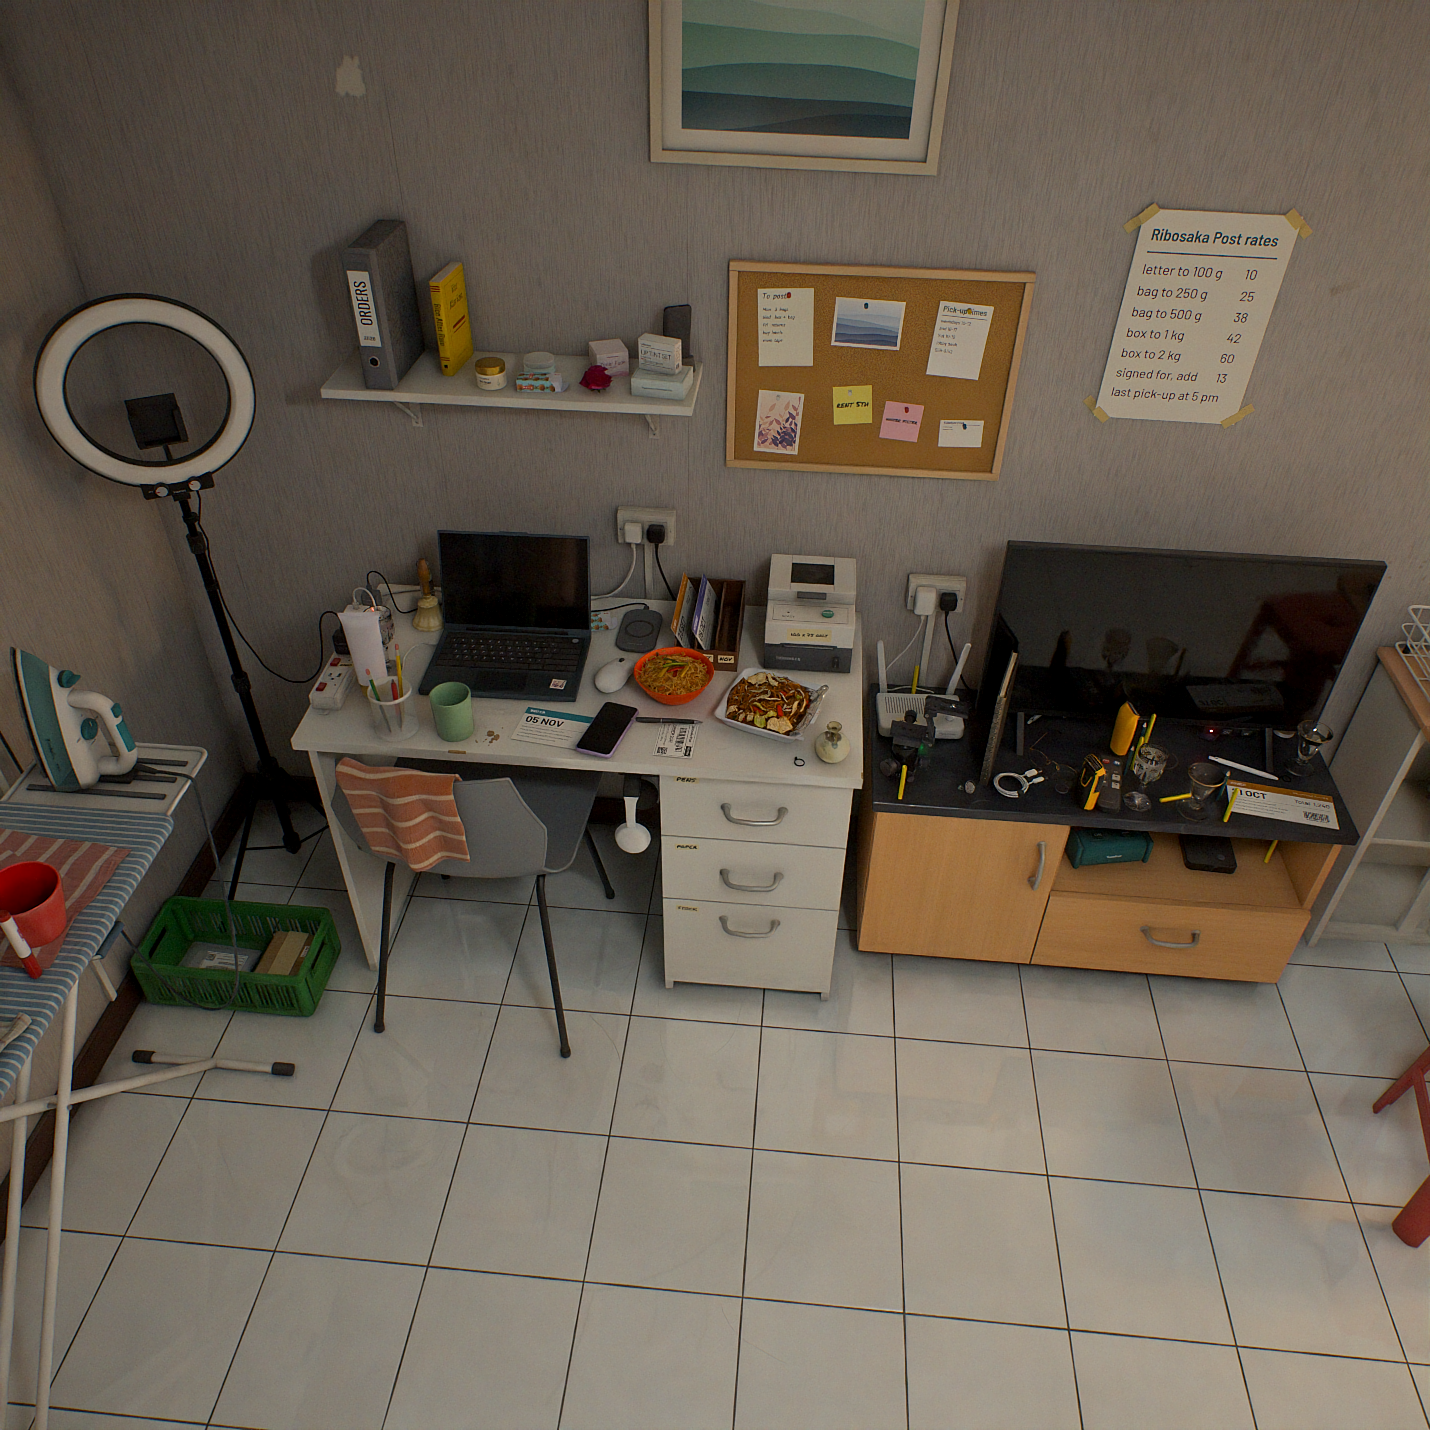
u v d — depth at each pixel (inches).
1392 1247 88.34
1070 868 102.27
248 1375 80.66
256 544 104.65
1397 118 75.09
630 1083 98.65
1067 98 76.11
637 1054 100.86
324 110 80.79
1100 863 102.12
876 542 98.62
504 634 97.57
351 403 94.88
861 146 78.68
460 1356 81.74
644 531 98.39
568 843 94.87
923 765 95.77
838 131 78.22
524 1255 87.28
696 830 91.51
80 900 71.43
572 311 88.27
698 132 79.06
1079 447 91.48
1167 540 95.96
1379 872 114.20
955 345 86.61
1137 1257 87.58
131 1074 98.89
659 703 91.55
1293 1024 103.86
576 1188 91.39
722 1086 98.51
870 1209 90.28
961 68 75.57
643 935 111.02
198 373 94.43
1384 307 82.62
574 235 84.65
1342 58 73.27
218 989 104.58
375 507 101.00
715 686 93.29
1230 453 90.64
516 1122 95.75
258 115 81.40
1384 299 82.28
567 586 95.81
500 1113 96.37
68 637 91.66
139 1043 101.26
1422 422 87.67
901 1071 99.79
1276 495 92.52
